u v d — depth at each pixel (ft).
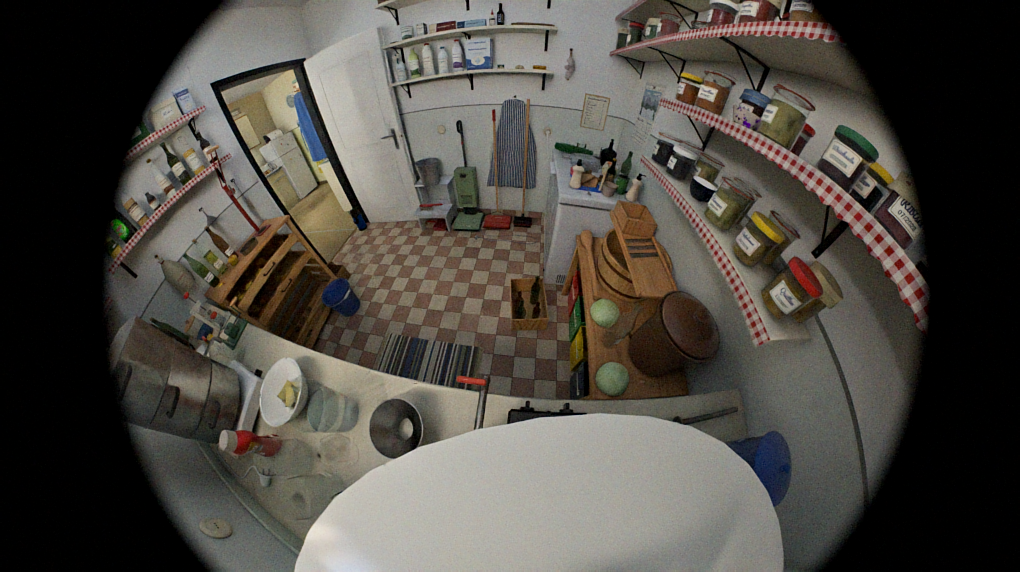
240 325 1.644
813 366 0.701
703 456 0.267
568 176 4.048
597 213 3.730
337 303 4.414
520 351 4.715
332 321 4.933
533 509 0.236
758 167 1.221
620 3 1.932
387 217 7.405
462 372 4.370
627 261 2.703
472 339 4.857
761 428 1.042
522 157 5.717
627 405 1.485
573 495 0.249
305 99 3.261
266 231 2.854
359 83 3.332
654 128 3.165
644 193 3.889
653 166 2.267
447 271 6.069
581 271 3.483
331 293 4.779
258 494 0.664
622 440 0.309
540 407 1.501
